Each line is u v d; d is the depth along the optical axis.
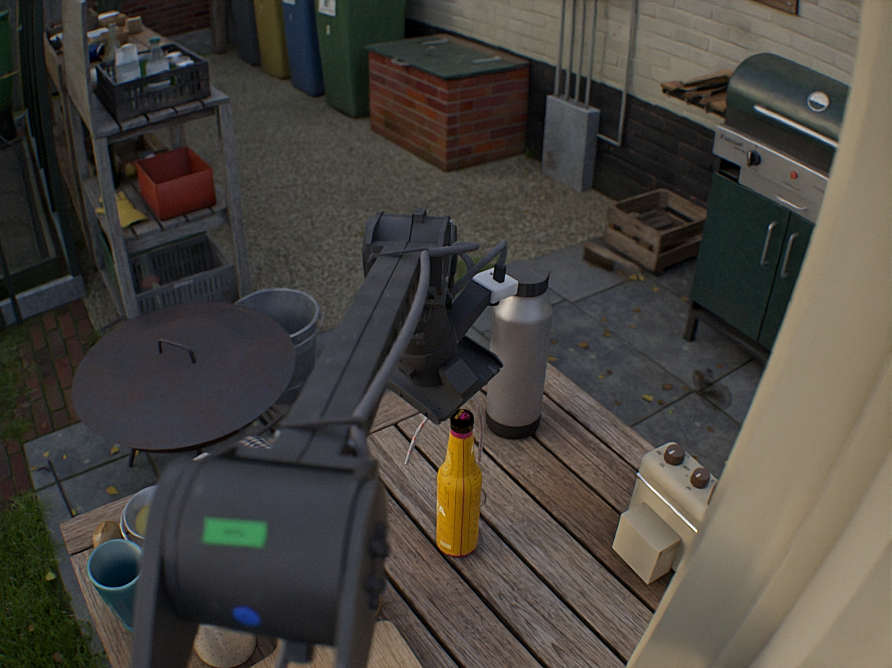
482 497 1.055
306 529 0.258
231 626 0.267
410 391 0.750
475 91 3.610
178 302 2.447
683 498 0.881
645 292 2.893
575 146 3.538
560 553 0.972
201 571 0.256
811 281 0.276
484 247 3.163
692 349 2.594
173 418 1.638
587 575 0.941
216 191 2.445
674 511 0.874
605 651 0.844
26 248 2.922
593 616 0.887
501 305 1.037
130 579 0.859
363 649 0.271
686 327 2.615
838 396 0.240
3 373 2.398
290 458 0.320
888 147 0.187
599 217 3.407
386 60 3.884
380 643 0.834
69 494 1.975
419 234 0.619
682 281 2.968
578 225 3.347
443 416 0.722
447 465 0.888
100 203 2.404
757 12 2.467
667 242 2.918
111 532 0.934
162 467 2.090
